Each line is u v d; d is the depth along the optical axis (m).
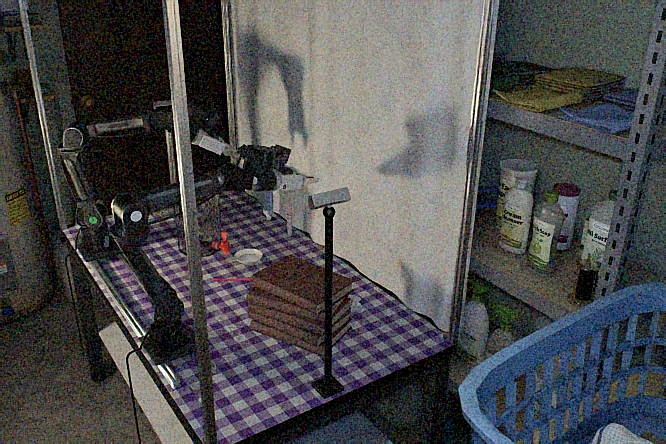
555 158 1.819
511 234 1.702
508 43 1.865
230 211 2.542
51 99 3.307
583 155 1.739
